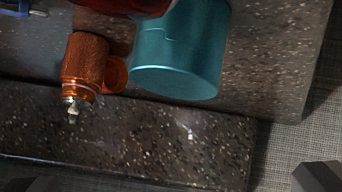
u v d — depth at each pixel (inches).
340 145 18.13
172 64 10.29
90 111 17.14
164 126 17.16
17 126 16.97
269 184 17.83
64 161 16.86
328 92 18.39
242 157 17.12
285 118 17.22
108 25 12.79
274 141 18.06
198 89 11.09
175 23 10.41
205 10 10.61
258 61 13.47
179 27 10.41
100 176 17.27
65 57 13.18
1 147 16.85
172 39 10.36
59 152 16.90
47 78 16.89
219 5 10.82
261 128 18.10
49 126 17.01
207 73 10.60
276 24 11.58
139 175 16.91
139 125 17.14
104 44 13.37
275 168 17.92
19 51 15.13
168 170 16.96
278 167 17.93
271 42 12.40
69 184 17.55
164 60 10.30
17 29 13.76
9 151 16.84
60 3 12.10
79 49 13.09
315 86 18.40
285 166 17.94
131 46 13.72
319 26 11.45
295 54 12.81
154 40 10.41
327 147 18.10
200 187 16.96
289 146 18.05
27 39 14.26
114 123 17.11
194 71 10.41
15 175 17.52
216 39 10.78
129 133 17.08
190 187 16.99
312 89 18.38
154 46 10.38
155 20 10.50
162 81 10.95
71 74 12.98
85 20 12.71
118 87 14.60
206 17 10.61
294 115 16.85
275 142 18.05
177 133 17.15
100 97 17.22
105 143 17.00
